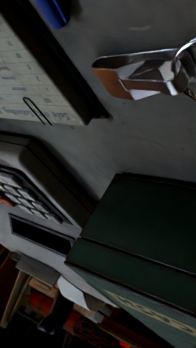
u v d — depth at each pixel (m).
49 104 0.268
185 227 0.267
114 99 0.251
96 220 0.319
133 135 0.277
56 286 2.250
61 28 0.217
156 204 0.294
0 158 0.386
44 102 0.270
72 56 0.234
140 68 0.197
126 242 0.288
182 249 0.258
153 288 0.252
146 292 0.253
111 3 0.182
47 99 0.264
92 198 0.447
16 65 0.246
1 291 2.626
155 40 0.188
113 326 1.907
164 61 0.191
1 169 0.401
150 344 1.756
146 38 0.190
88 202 0.443
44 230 0.492
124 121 0.268
